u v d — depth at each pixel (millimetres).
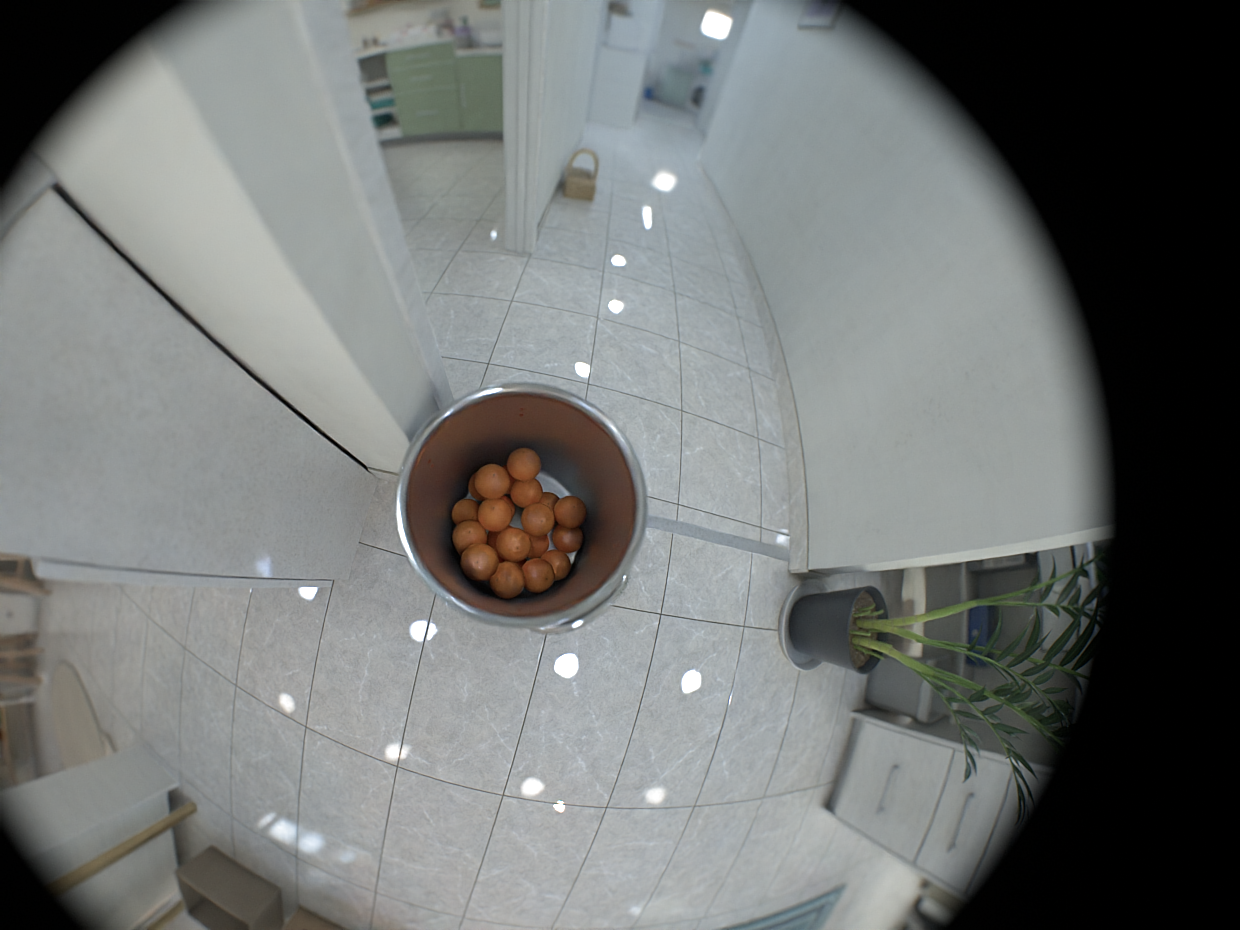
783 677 669
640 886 505
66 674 555
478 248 1079
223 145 65
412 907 483
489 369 905
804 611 652
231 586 363
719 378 915
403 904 485
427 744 648
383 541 777
